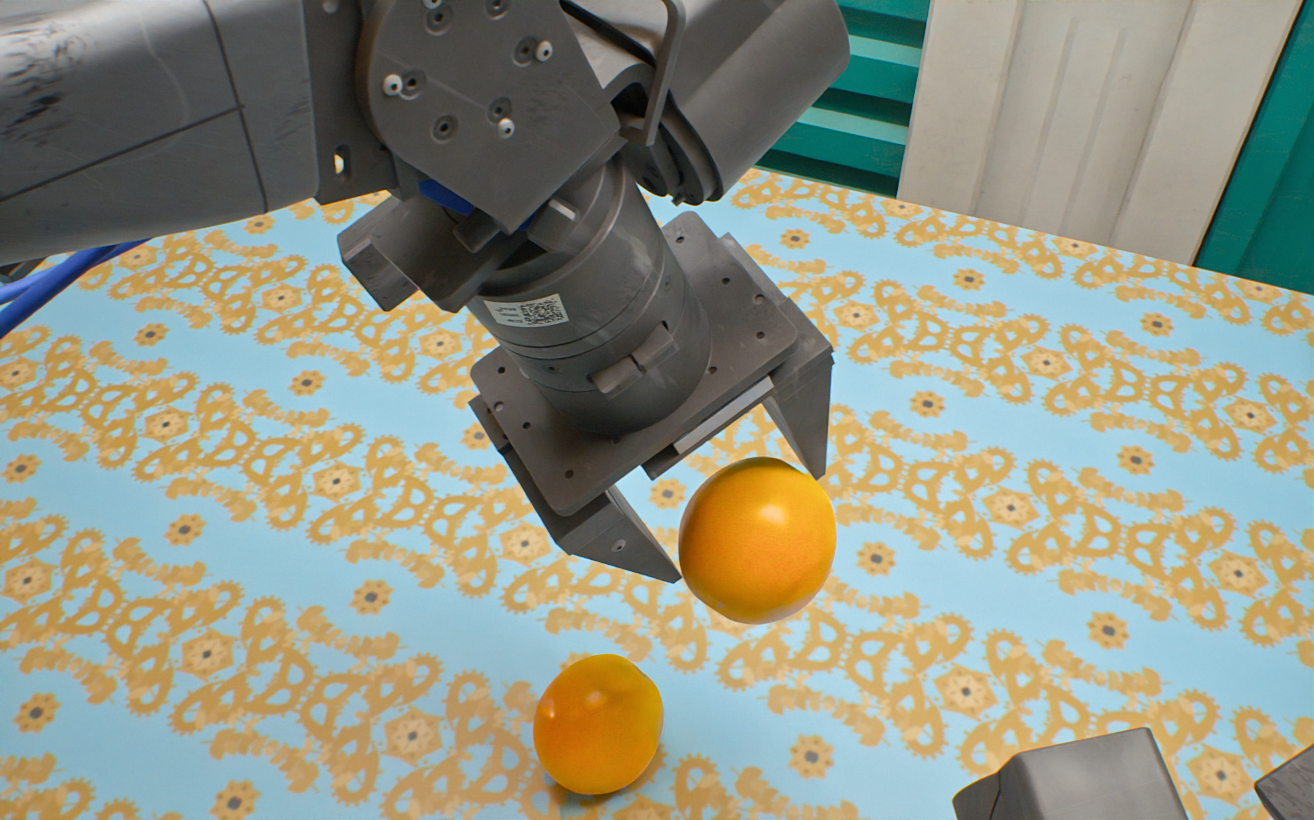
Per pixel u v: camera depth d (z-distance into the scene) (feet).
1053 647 2.075
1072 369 2.542
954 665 2.055
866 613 2.132
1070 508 2.285
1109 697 2.006
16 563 2.249
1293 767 1.090
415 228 1.005
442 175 0.811
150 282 2.808
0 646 2.122
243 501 2.342
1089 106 3.061
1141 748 1.070
